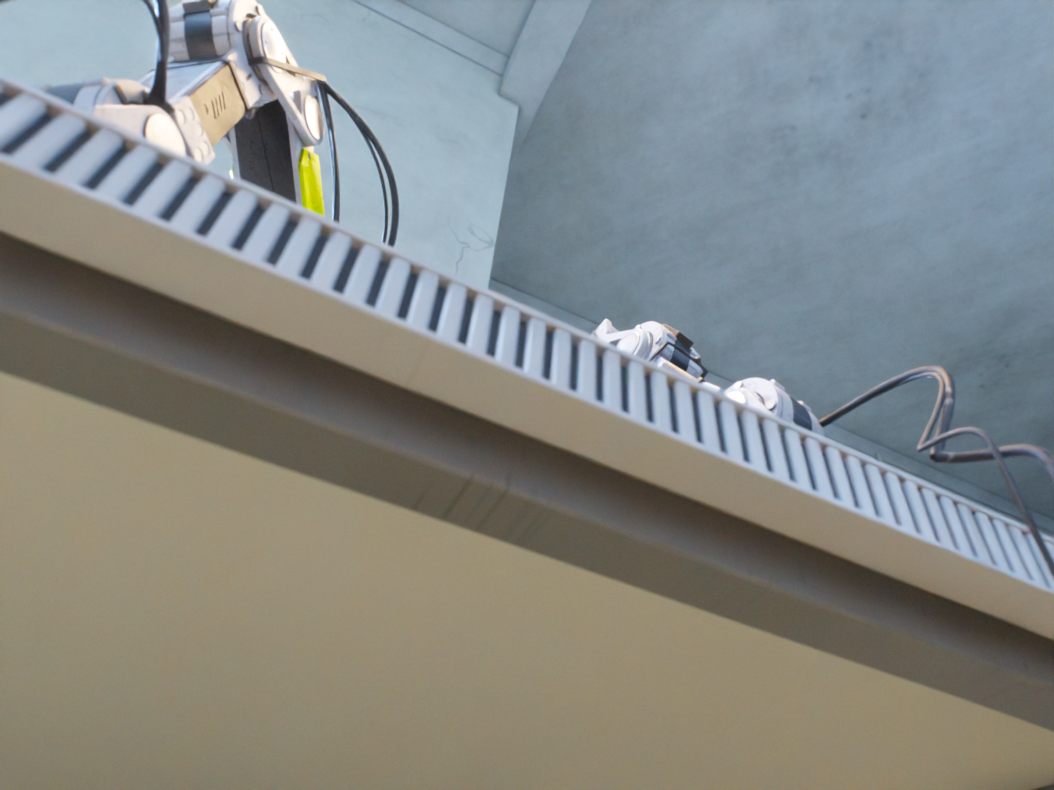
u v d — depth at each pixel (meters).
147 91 0.467
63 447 0.370
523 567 0.420
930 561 0.374
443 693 0.534
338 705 0.557
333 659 0.507
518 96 4.058
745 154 4.548
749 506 0.352
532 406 0.315
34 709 0.589
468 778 0.643
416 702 0.546
